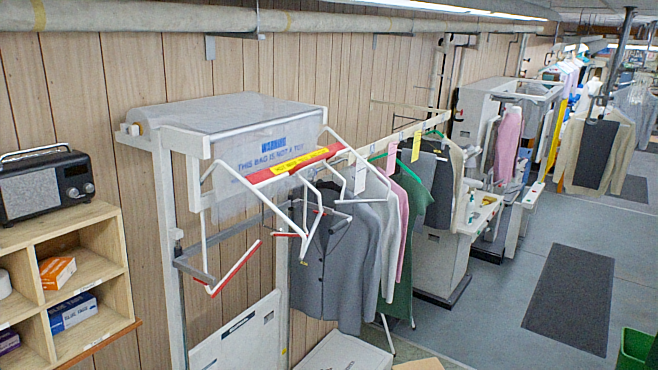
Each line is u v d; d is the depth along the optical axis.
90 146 1.446
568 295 4.168
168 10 1.286
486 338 3.549
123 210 1.603
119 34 1.441
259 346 2.039
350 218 1.773
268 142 1.450
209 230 1.997
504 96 4.452
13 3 0.967
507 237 4.545
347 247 2.116
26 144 1.285
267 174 1.290
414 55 3.460
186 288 1.960
